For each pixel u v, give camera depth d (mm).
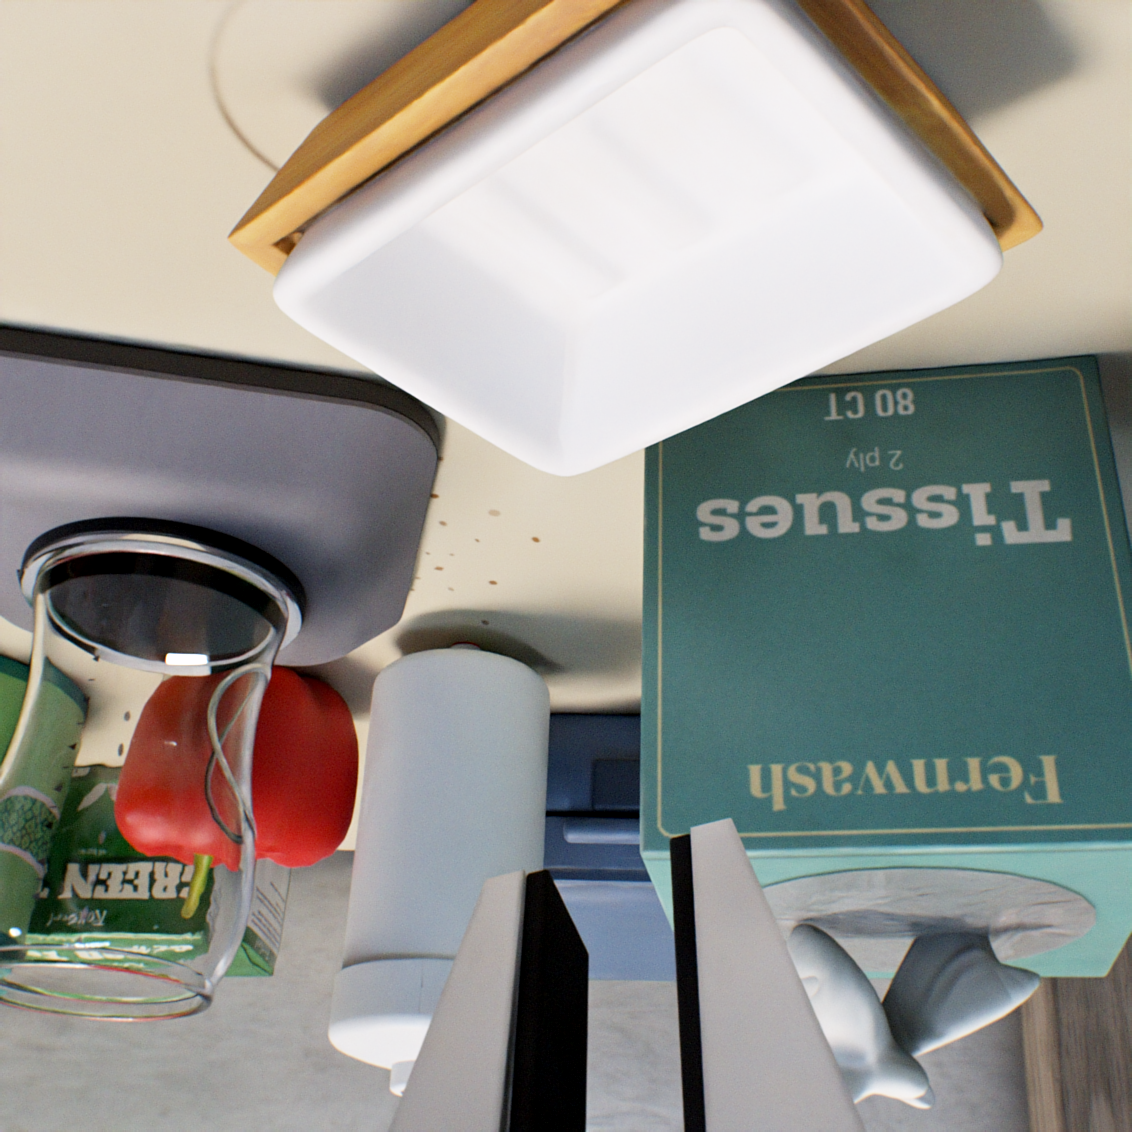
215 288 350
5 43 287
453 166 245
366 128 261
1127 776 308
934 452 355
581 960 122
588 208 290
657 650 340
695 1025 102
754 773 322
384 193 258
